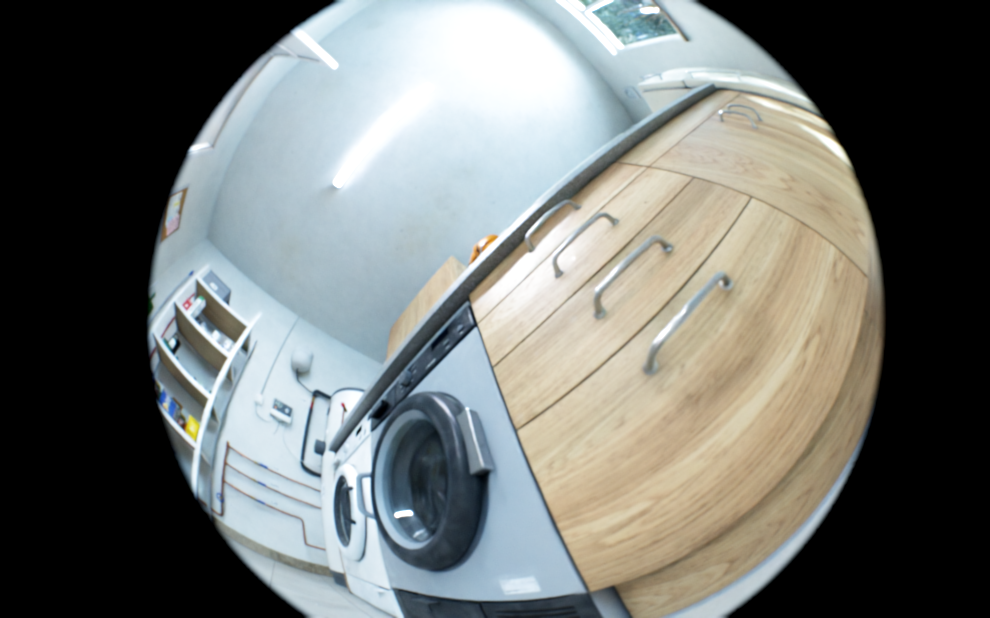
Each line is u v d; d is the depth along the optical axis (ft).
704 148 1.152
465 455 1.130
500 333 1.635
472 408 1.446
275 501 1.962
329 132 3.764
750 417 0.494
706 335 0.768
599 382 1.008
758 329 0.600
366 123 4.132
